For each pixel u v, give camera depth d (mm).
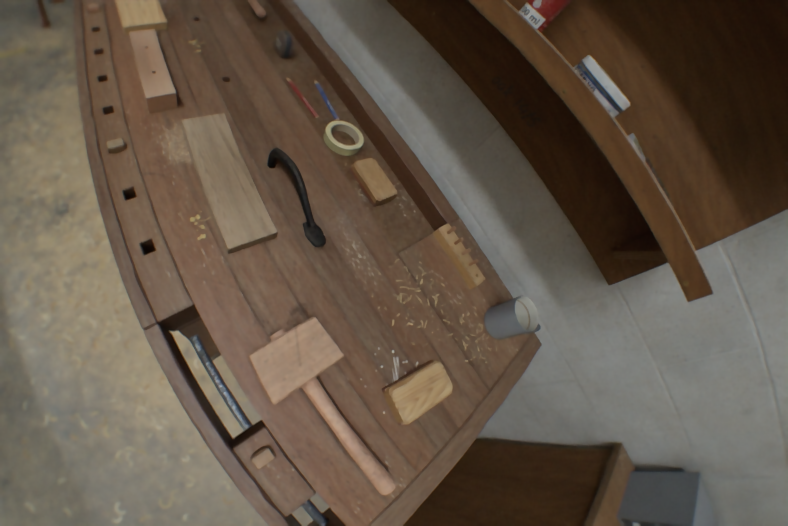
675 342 488
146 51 444
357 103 769
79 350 770
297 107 639
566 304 656
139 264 359
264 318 430
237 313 411
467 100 627
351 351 478
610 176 468
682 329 470
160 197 410
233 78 580
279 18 843
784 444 330
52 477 541
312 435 391
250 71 613
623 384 608
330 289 506
